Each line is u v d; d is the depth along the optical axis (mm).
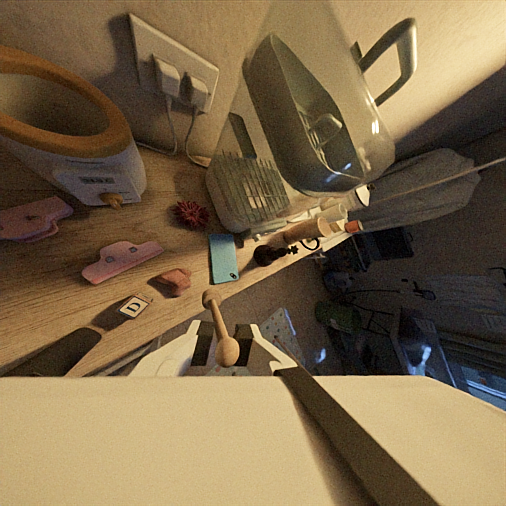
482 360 1314
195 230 307
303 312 1677
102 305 211
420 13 228
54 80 146
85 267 198
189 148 350
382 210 1061
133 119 251
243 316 1213
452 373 1656
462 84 426
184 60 195
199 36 182
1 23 137
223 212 314
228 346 59
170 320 255
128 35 165
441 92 432
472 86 450
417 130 636
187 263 293
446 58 323
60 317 187
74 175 155
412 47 127
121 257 223
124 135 165
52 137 129
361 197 657
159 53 182
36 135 124
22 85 140
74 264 204
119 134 161
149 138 294
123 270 227
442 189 825
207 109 267
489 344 1276
